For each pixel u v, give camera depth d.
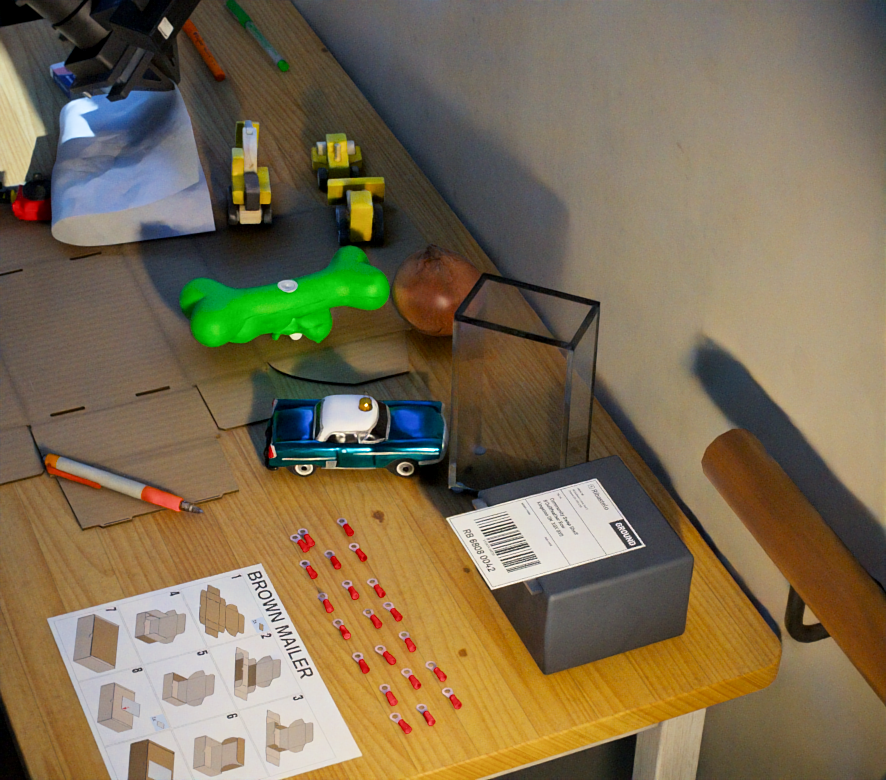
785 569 1.310
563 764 2.030
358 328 1.762
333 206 1.912
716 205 1.476
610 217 1.647
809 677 1.503
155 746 1.395
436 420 1.624
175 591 1.513
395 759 1.393
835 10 1.268
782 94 1.353
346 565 1.540
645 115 1.548
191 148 1.828
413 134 2.023
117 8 1.729
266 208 1.869
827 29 1.282
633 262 1.626
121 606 1.499
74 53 1.858
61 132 1.943
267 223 1.872
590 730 1.425
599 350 1.726
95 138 1.907
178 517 1.577
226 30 2.169
